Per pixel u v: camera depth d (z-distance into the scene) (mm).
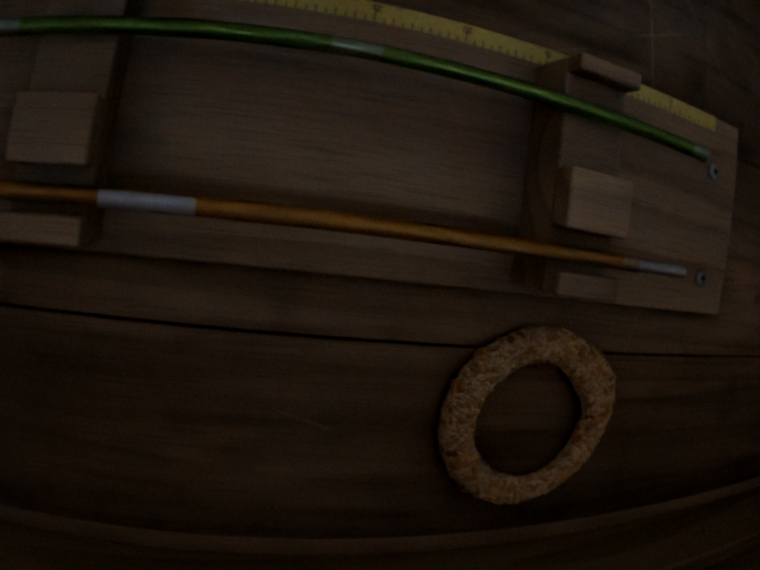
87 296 254
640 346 351
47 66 191
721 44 337
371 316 296
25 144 183
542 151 276
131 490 275
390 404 308
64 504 264
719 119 346
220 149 250
